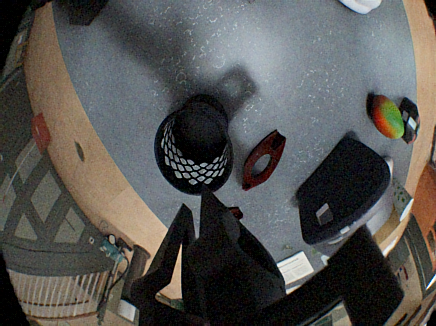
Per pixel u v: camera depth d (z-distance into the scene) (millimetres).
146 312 59
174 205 351
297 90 226
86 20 138
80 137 1127
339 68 198
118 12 157
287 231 389
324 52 191
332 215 217
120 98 233
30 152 808
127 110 245
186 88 231
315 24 171
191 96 238
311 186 287
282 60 206
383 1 93
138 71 214
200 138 266
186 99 240
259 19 179
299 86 223
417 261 1205
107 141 275
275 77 220
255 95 235
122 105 240
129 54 198
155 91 232
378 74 183
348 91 215
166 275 78
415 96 166
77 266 1260
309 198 279
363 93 210
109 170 1309
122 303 1281
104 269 1723
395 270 2172
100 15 149
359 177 194
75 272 1177
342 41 174
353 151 222
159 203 351
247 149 279
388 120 165
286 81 221
